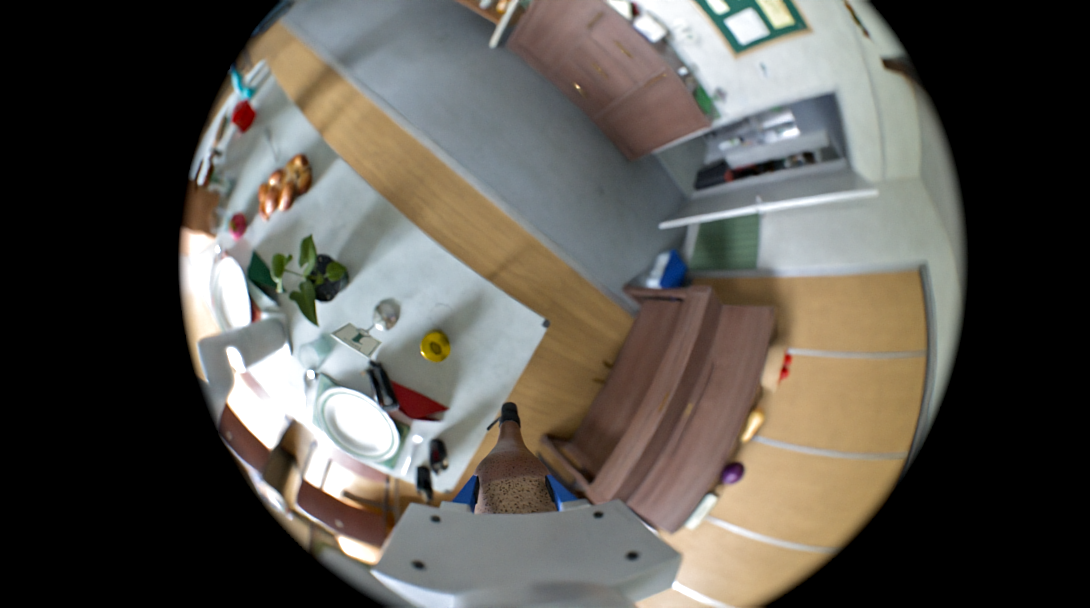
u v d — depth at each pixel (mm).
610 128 1735
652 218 2128
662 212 2229
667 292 1494
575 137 1681
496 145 1335
